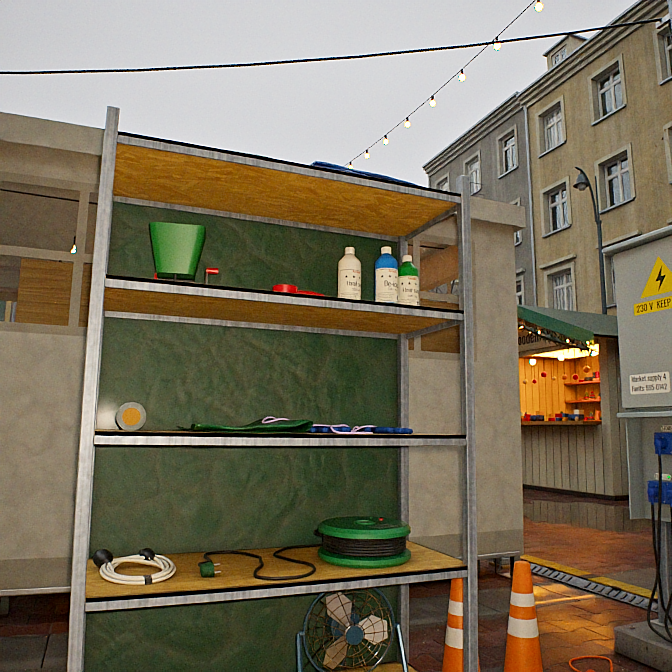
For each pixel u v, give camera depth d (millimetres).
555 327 7590
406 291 1797
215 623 1710
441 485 3278
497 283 3609
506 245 3674
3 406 2513
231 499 1778
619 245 2350
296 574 1473
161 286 1376
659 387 2177
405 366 2033
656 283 2219
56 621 2496
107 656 1589
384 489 1974
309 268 1979
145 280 1364
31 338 2588
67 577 2508
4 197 4778
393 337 2051
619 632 2195
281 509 1832
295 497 1854
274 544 1809
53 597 2843
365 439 1521
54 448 2566
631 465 2310
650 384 2215
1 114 2612
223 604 1727
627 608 2779
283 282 1937
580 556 3962
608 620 2603
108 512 1643
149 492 1692
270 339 1894
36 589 2452
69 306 2799
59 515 2534
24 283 2736
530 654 1903
